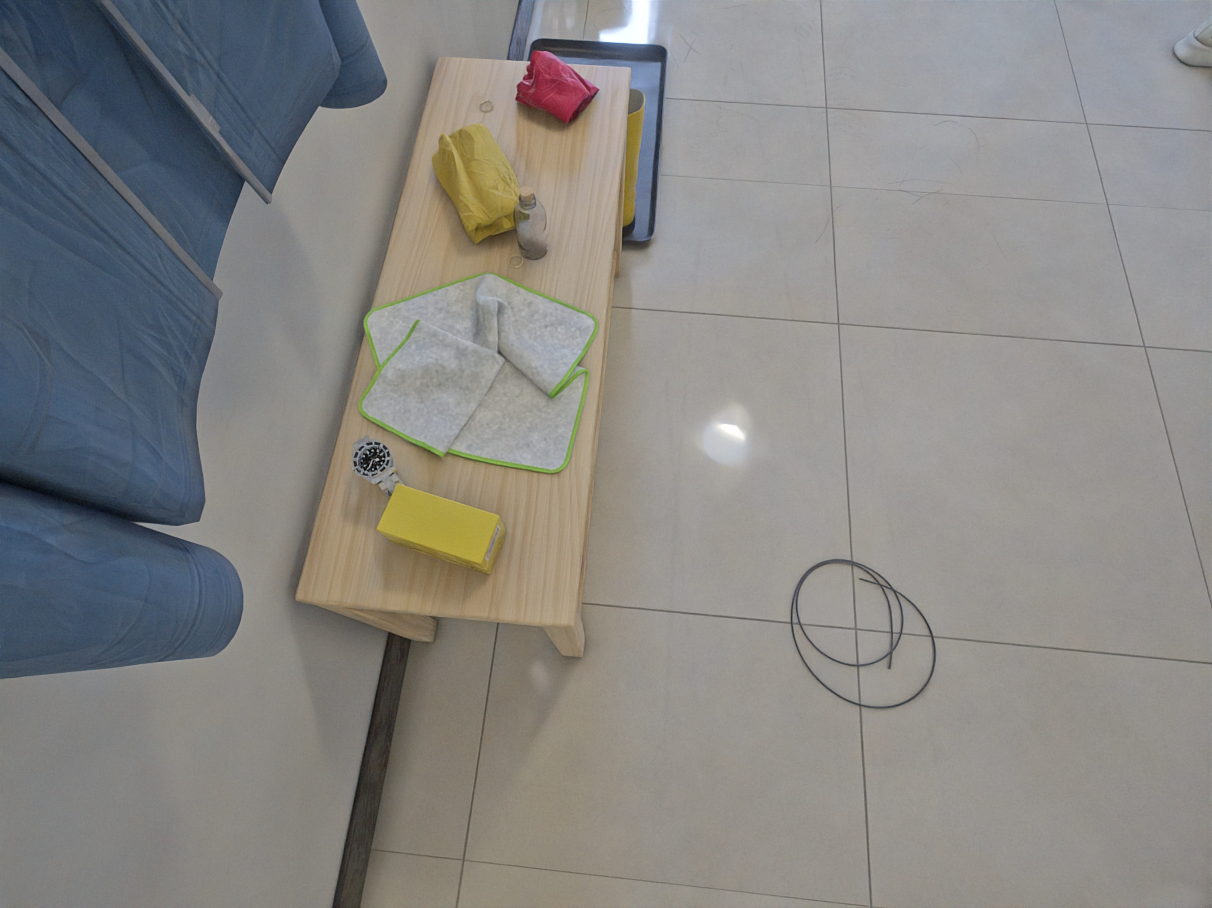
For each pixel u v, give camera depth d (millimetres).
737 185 1461
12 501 253
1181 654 1074
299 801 747
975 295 1344
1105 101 1548
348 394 759
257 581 619
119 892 470
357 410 750
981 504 1175
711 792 1005
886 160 1485
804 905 948
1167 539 1147
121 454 296
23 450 249
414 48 908
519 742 1034
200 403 514
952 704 1049
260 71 407
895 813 991
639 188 1456
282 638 676
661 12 1682
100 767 442
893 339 1307
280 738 690
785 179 1467
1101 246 1388
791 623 1095
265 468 617
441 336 771
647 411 1251
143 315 340
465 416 733
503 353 754
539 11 1688
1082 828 981
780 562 1139
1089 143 1499
